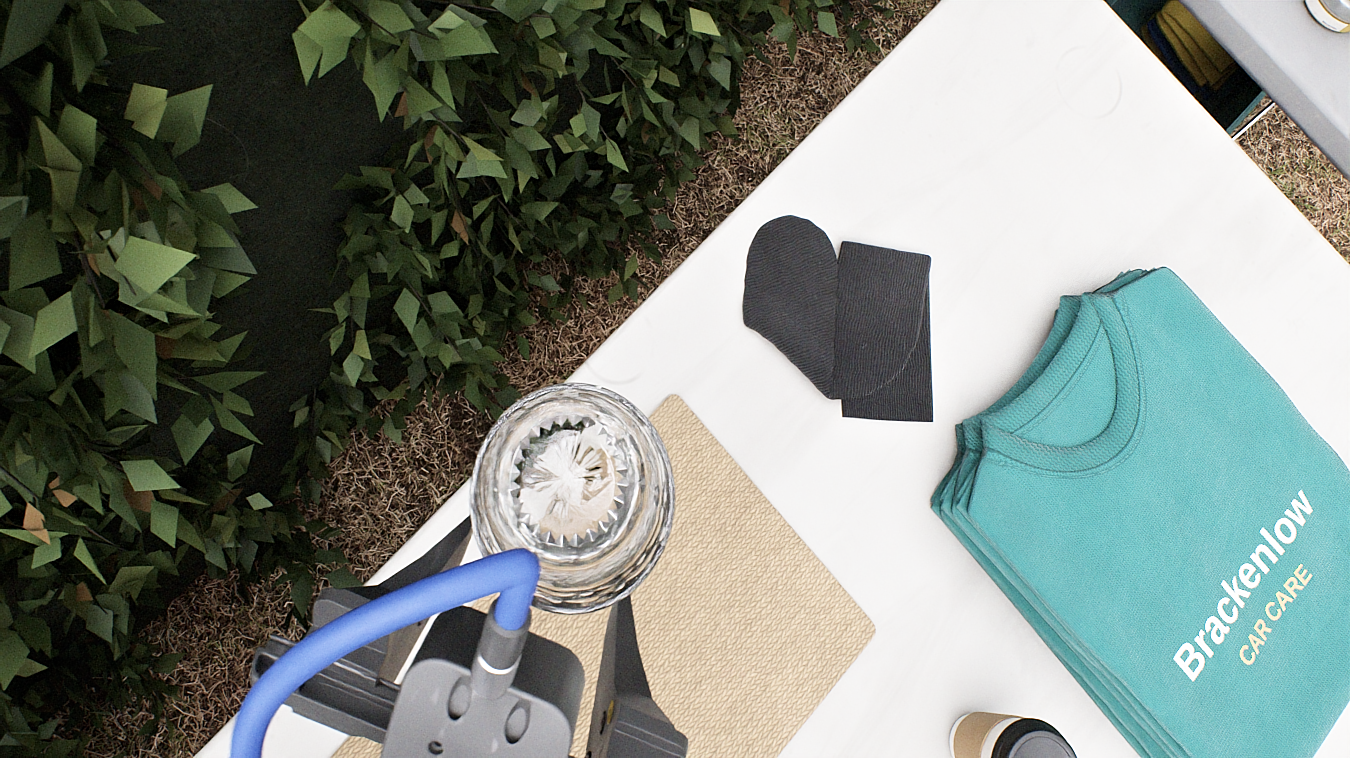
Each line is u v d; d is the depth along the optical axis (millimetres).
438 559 333
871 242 761
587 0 608
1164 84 823
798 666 685
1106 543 673
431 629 225
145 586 844
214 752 633
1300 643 678
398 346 1102
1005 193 784
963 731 660
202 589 1343
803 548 703
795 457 719
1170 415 698
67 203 396
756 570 696
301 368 1013
